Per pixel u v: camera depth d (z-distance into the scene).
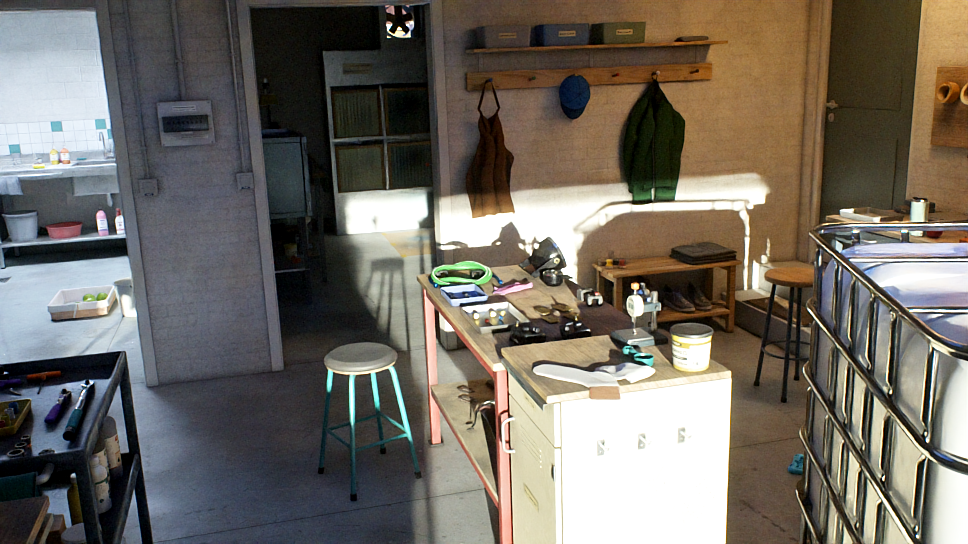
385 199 9.056
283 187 6.179
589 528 2.381
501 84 4.997
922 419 1.703
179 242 4.747
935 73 4.490
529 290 3.519
